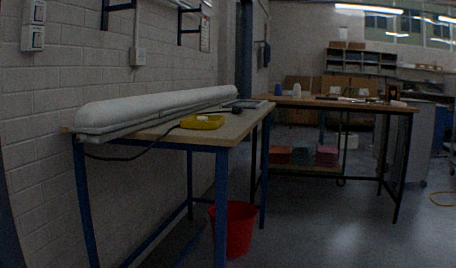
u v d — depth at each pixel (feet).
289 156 10.376
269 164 9.769
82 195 3.313
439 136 12.877
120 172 4.568
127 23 4.431
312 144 10.131
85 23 3.472
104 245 4.118
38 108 2.862
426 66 18.817
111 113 2.396
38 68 2.803
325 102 6.471
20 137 2.626
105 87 4.066
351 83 13.650
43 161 2.968
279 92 7.556
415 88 18.833
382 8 19.071
